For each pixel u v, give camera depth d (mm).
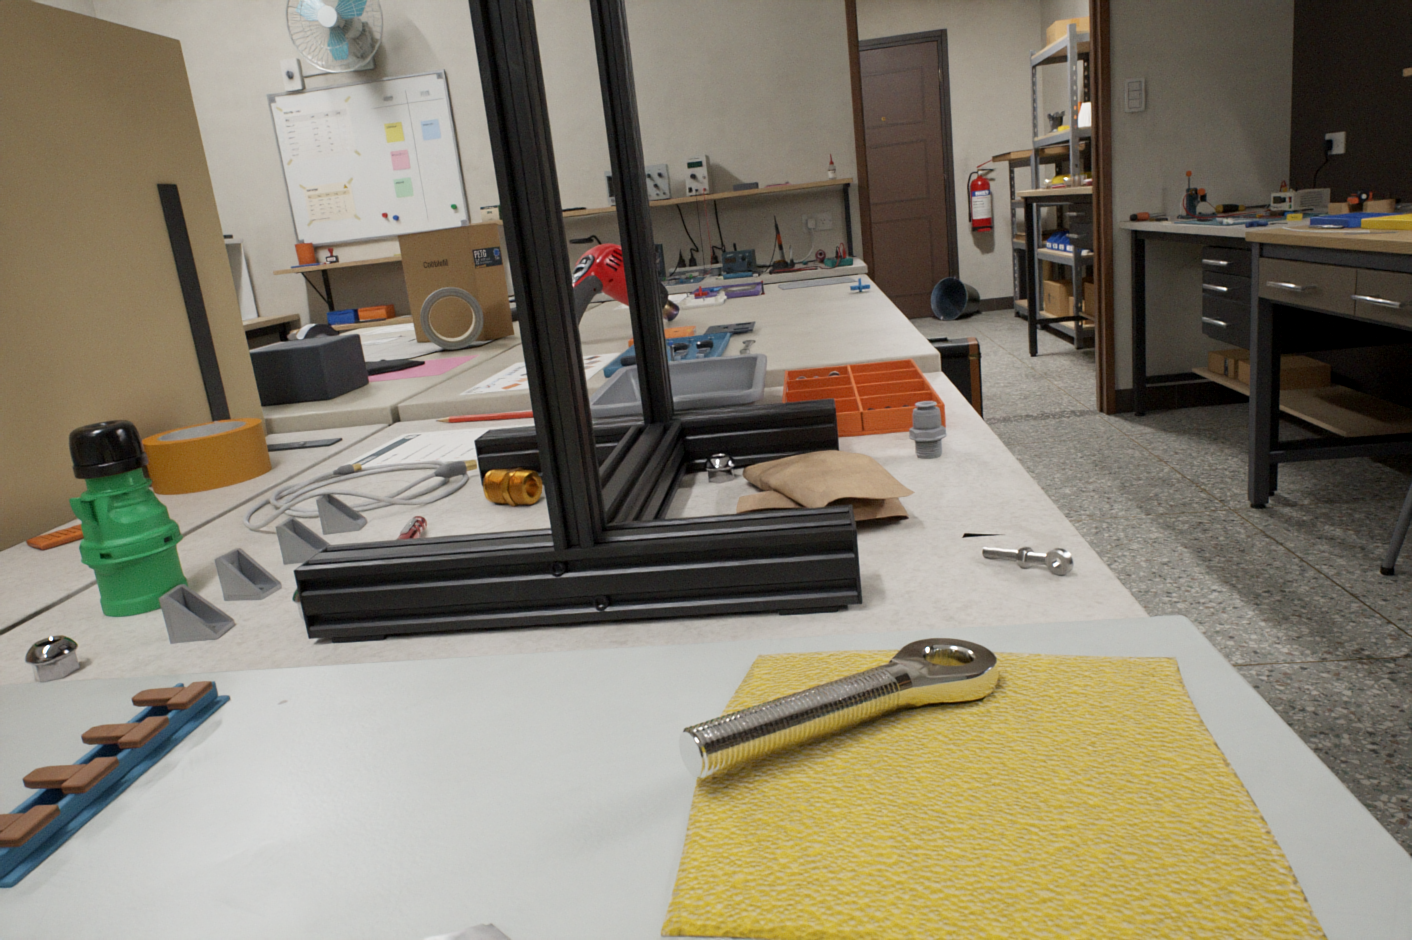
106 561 583
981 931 236
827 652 391
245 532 755
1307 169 3469
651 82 3758
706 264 3908
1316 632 1956
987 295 7417
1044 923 236
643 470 649
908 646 362
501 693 392
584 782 322
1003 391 4537
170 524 611
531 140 439
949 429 818
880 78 7118
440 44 3806
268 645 523
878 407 886
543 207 448
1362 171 3133
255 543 721
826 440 754
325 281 4088
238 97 3942
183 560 699
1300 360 3327
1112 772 293
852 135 3728
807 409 752
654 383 764
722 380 1071
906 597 488
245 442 938
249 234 4079
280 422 1194
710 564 481
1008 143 7135
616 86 711
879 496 572
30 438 823
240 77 3921
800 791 301
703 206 3853
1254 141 3585
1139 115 3604
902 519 600
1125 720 319
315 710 396
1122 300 3773
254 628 550
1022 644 382
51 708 428
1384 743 1573
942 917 242
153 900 287
